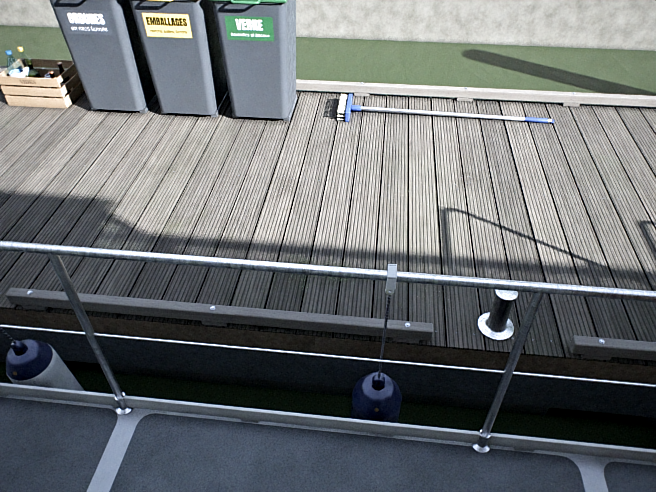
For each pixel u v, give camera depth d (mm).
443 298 2236
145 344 2262
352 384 2282
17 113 3422
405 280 1274
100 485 1658
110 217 2646
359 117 3355
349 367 2203
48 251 1353
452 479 1665
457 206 2682
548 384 2126
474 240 2492
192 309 2083
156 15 2920
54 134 3223
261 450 1739
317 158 3013
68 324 2231
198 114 3329
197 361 2301
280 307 2194
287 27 2953
